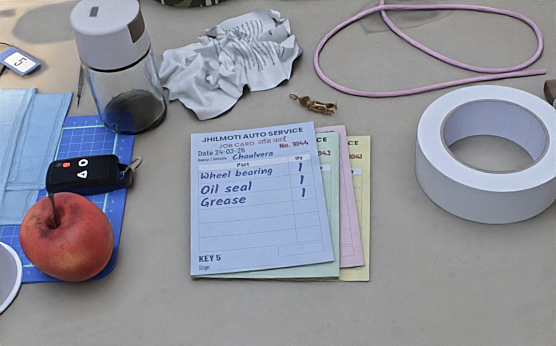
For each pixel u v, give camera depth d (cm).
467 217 59.5
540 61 71.1
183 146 67.4
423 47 73.0
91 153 67.3
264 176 63.4
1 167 66.4
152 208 63.0
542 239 58.0
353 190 62.0
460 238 58.6
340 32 76.2
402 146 65.4
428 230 59.4
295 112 69.1
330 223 59.8
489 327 53.4
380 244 58.8
